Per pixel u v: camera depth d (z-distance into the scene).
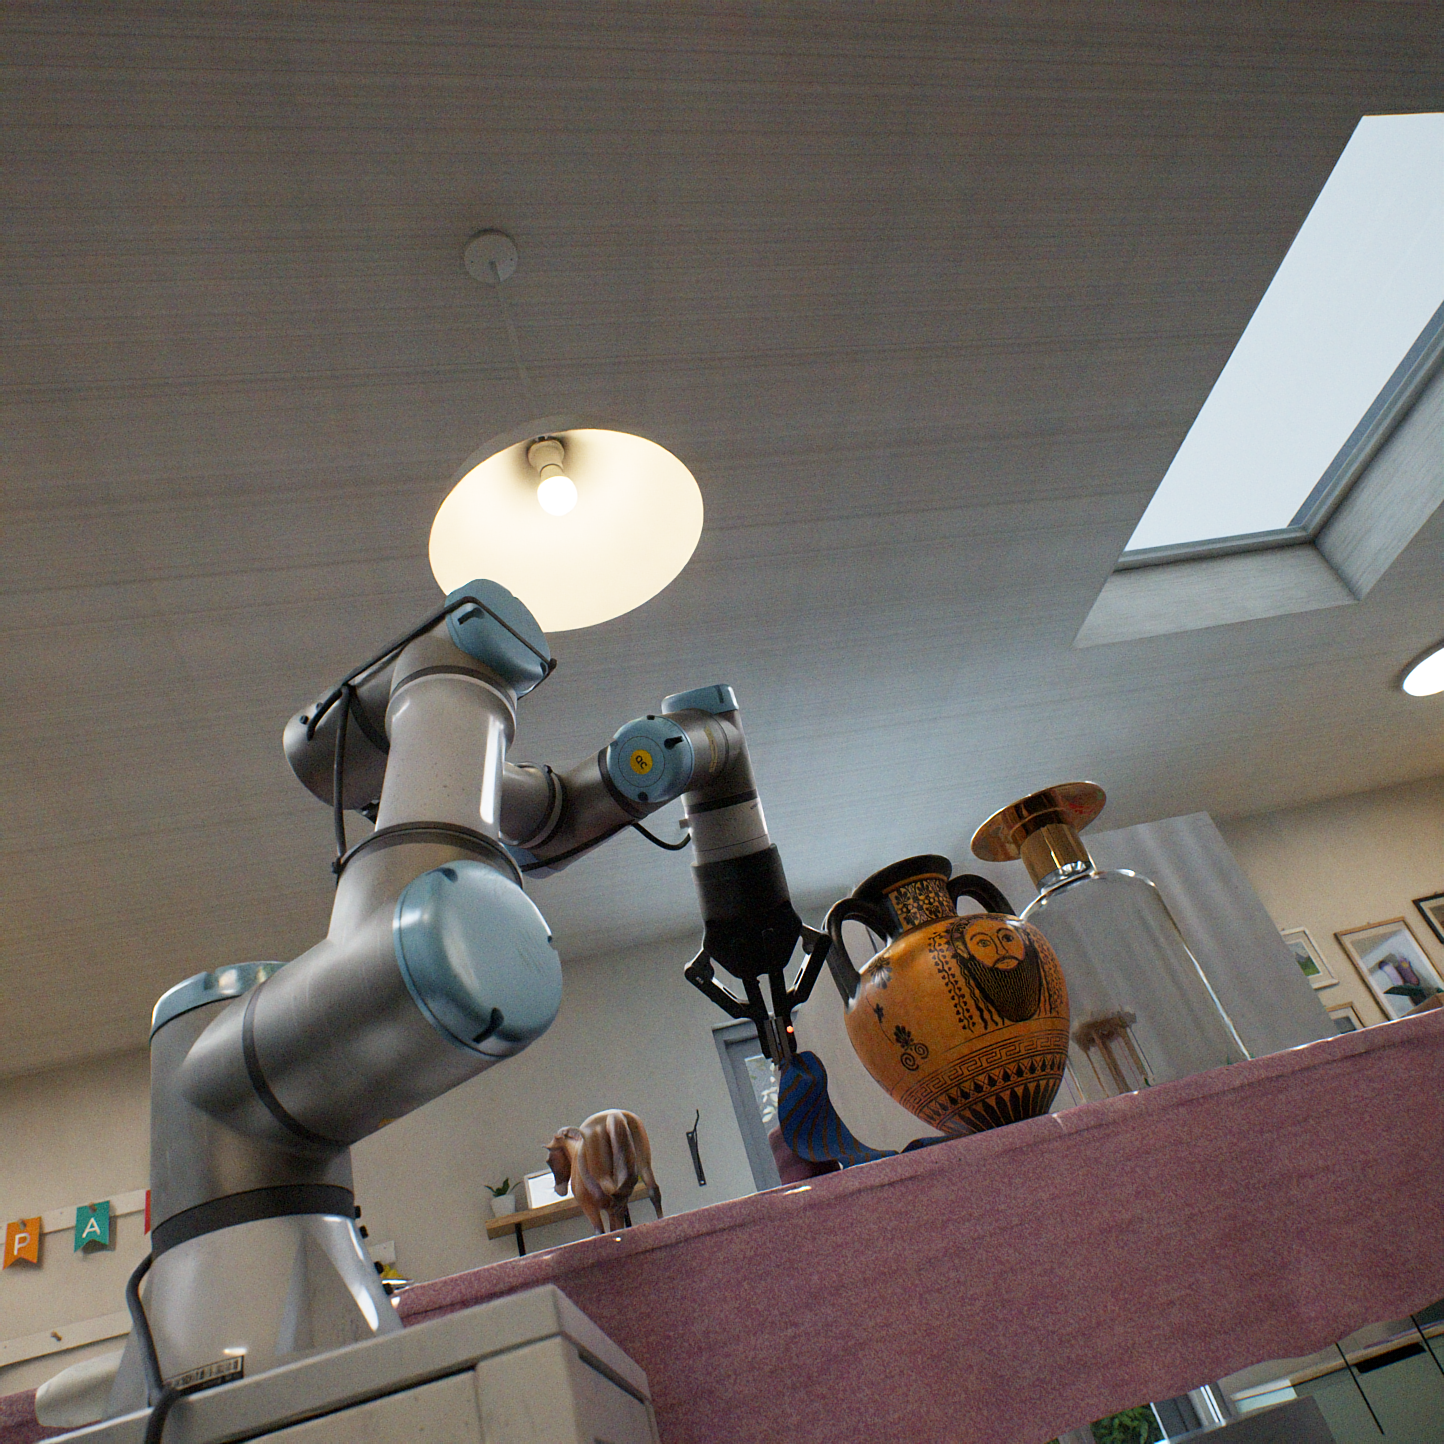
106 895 3.499
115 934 3.684
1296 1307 0.797
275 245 2.049
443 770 0.607
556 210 2.139
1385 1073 0.906
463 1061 0.499
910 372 2.694
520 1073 4.459
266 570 2.645
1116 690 4.188
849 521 3.055
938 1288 0.781
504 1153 4.278
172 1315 0.478
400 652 0.699
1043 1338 0.764
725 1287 0.768
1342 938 5.160
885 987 0.984
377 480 2.525
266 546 2.588
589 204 2.148
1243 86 2.325
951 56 2.109
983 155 2.290
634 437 1.748
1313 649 4.349
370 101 1.901
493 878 0.541
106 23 1.714
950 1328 0.766
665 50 1.963
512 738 0.687
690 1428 0.718
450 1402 0.367
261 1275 0.488
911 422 2.825
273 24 1.774
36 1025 4.008
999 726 4.166
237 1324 0.470
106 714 2.877
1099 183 2.417
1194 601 4.069
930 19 2.044
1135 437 3.097
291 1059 0.511
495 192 2.081
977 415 2.868
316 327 2.196
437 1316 0.742
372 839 0.558
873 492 2.990
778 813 4.239
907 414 2.800
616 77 1.977
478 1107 4.368
